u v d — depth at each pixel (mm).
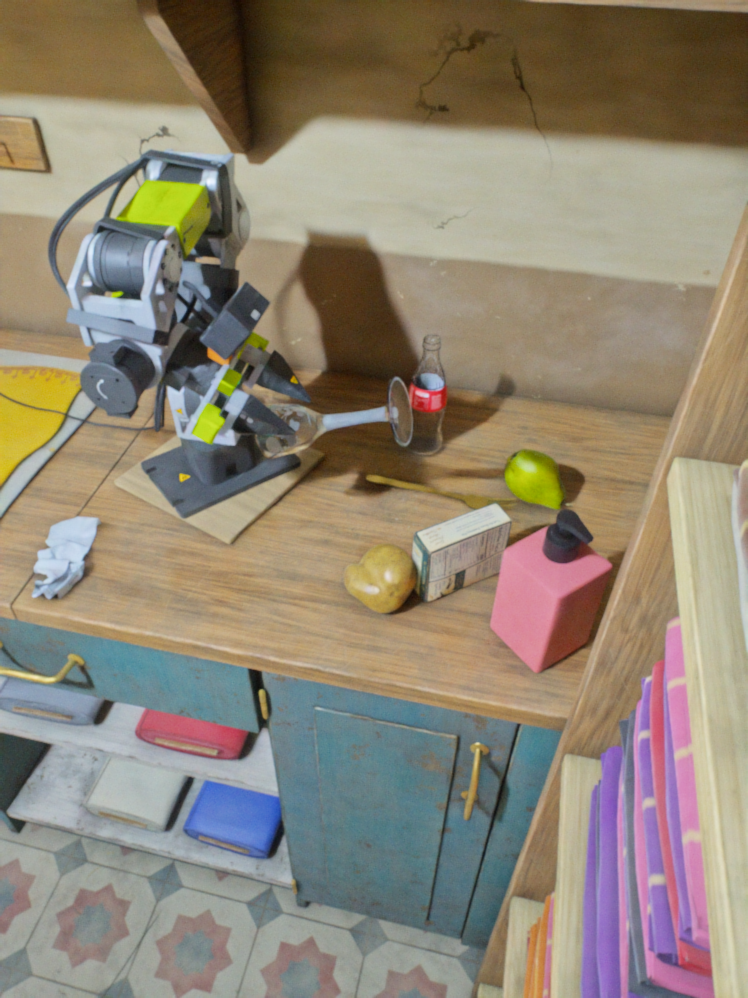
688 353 1056
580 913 595
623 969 476
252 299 723
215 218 826
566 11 823
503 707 760
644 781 477
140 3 712
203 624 831
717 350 405
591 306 1043
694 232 946
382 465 1036
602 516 963
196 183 764
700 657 346
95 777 1484
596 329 1064
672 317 1026
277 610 847
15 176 1112
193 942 1347
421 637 820
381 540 929
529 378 1141
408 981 1304
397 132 948
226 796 1401
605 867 542
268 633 823
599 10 815
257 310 719
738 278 377
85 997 1282
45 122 1045
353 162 986
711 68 827
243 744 1134
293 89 942
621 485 1008
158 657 875
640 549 511
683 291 999
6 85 1022
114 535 933
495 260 1030
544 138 914
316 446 1066
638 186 925
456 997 1286
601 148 906
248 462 989
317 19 883
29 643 924
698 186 910
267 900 1401
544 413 1128
